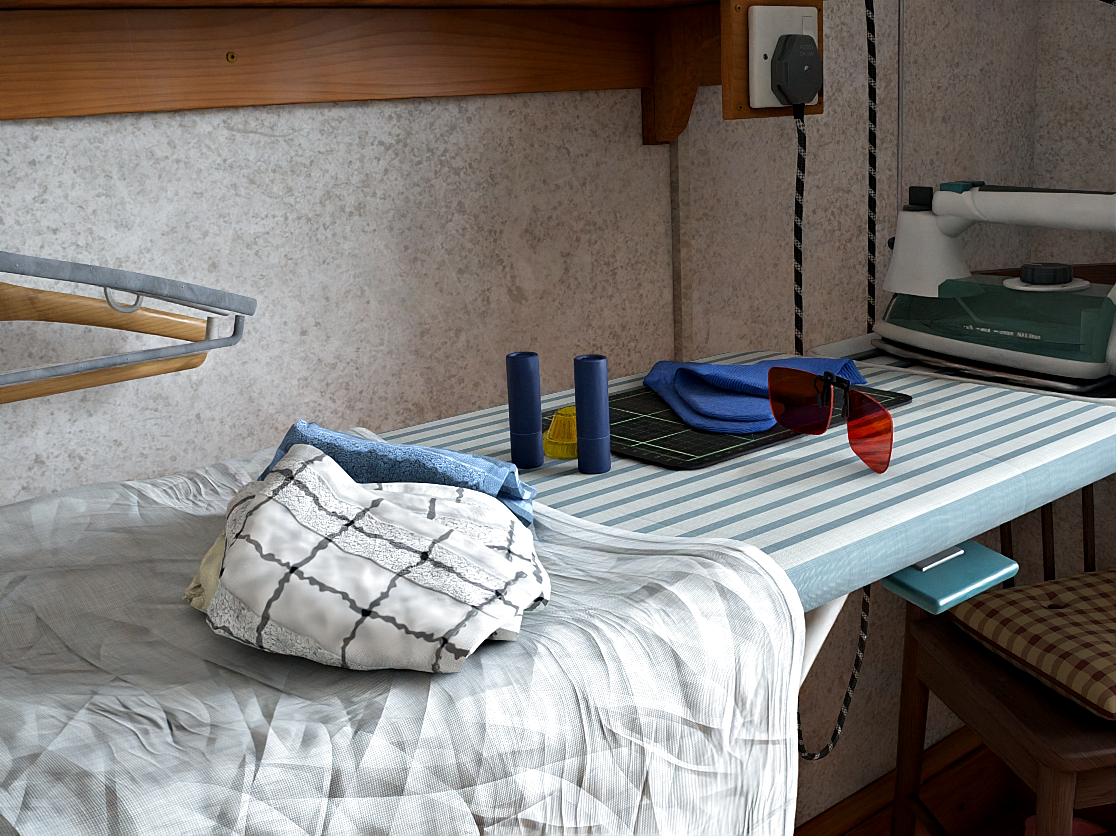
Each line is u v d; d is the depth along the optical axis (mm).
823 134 1434
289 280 1034
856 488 718
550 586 545
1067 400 890
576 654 517
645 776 529
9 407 905
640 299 1291
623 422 874
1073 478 776
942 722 1806
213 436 1012
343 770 451
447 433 877
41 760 446
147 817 410
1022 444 788
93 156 916
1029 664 1335
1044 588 1451
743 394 907
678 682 533
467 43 1086
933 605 730
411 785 464
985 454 771
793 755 598
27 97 861
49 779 429
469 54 1089
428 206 1109
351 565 516
